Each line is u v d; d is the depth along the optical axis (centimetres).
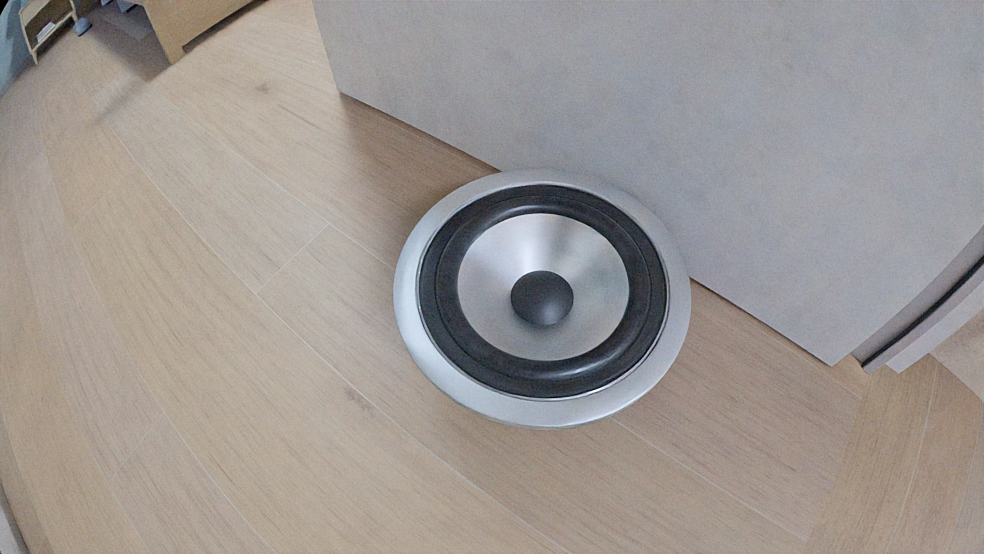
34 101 118.1
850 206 40.2
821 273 48.6
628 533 48.9
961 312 42.0
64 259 71.6
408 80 73.3
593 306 52.0
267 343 62.1
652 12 40.4
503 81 60.7
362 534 49.3
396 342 62.1
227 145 84.7
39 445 51.0
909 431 51.7
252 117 88.9
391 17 63.8
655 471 52.6
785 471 51.2
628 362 45.5
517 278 55.6
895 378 56.3
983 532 38.5
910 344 49.9
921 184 32.4
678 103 46.5
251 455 53.8
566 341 49.2
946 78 24.0
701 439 54.3
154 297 66.3
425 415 57.0
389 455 54.3
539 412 43.1
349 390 58.7
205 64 104.0
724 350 60.4
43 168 89.8
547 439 55.2
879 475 49.1
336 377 59.6
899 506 46.1
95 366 59.6
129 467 51.5
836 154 37.7
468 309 50.2
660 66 44.6
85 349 61.1
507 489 52.2
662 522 49.4
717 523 48.7
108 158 87.1
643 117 51.0
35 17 135.9
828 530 46.4
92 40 136.9
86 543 43.9
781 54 34.8
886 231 38.6
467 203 56.1
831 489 49.2
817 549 45.3
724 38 37.6
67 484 48.4
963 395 53.1
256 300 65.8
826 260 46.9
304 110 88.7
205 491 50.9
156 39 119.7
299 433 55.6
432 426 56.2
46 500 46.0
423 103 75.7
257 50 104.5
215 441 54.5
